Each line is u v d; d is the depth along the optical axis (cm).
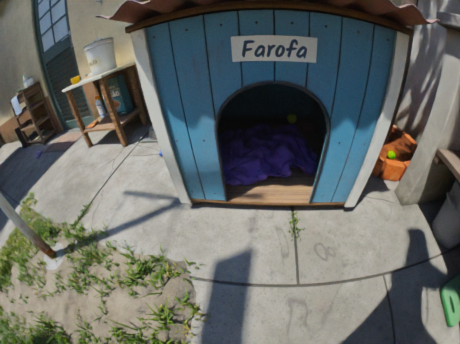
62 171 103.5
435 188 56.5
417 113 91.4
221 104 46.9
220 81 43.2
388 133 86.4
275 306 43.9
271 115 125.3
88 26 98.7
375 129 44.7
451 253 37.6
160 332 36.6
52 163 114.4
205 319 41.2
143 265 54.6
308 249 58.1
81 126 116.1
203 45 38.0
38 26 87.4
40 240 43.9
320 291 45.5
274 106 121.0
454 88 31.0
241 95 118.9
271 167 81.2
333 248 56.9
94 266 51.4
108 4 89.3
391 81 34.9
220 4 32.2
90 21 96.1
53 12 84.1
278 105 120.2
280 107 120.9
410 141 90.4
